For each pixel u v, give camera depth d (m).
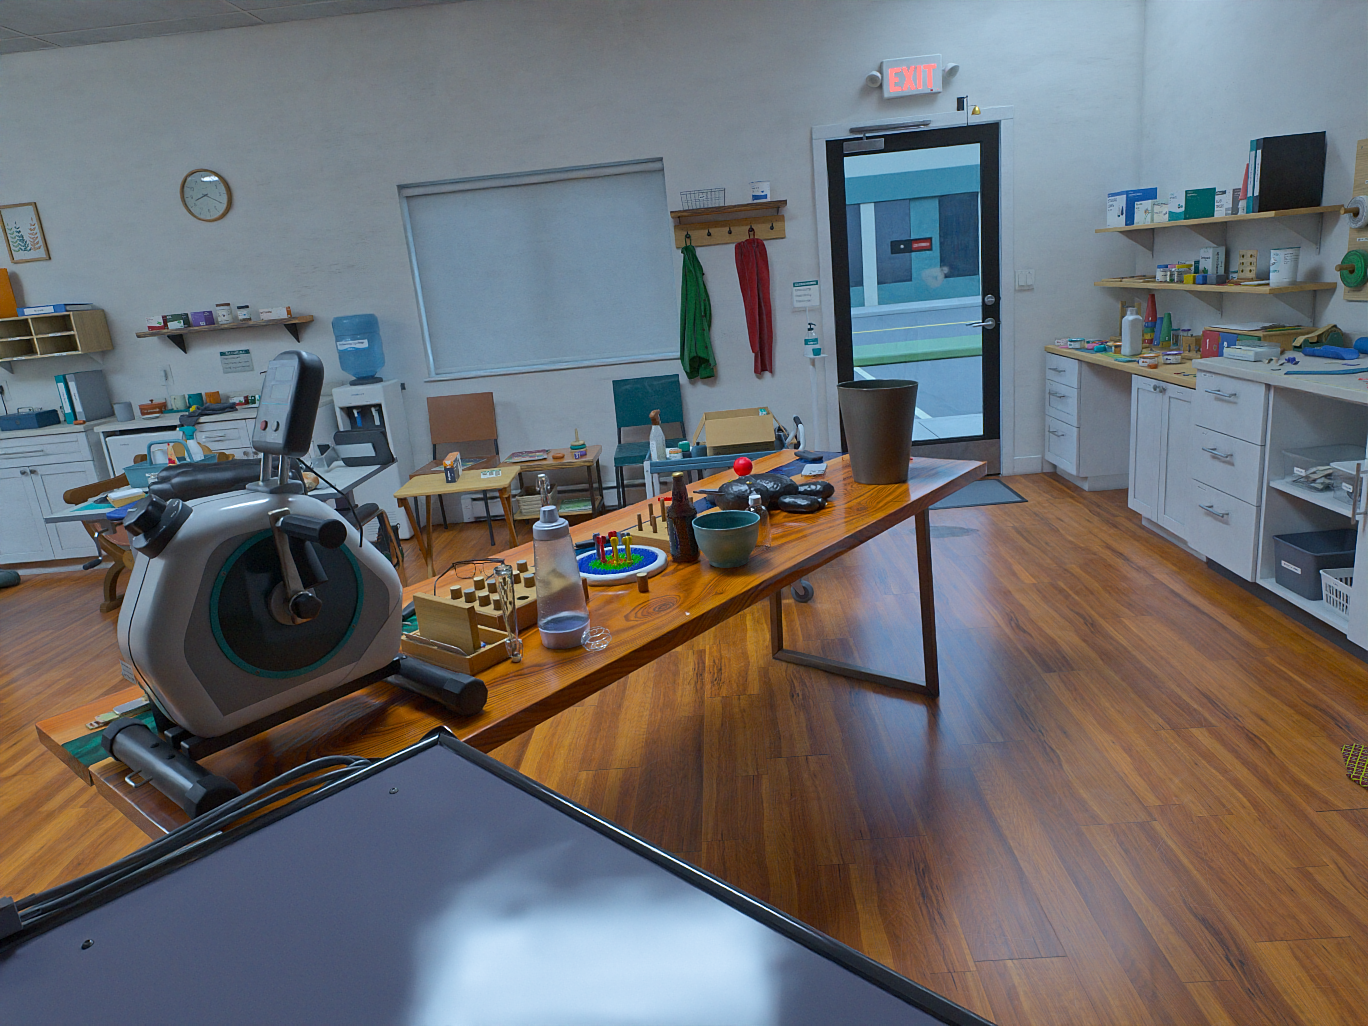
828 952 0.526
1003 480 5.642
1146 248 5.180
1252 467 3.367
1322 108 3.666
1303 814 2.249
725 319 5.548
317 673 1.448
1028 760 2.598
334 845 0.681
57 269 5.581
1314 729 2.612
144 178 5.426
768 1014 0.490
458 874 0.633
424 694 1.555
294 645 1.415
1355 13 3.439
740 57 5.161
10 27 4.829
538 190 5.462
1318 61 3.666
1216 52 4.379
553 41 5.166
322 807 0.734
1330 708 2.713
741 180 5.334
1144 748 2.601
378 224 5.458
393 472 5.478
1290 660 3.027
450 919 0.589
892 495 2.628
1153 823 2.271
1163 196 5.006
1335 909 1.935
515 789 0.734
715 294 5.511
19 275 5.597
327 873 0.648
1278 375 3.138
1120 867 2.126
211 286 5.582
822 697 3.090
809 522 2.441
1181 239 4.853
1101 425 5.116
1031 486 5.444
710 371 5.526
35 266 5.580
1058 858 2.178
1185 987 1.776
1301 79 3.779
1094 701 2.887
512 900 0.601
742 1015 0.491
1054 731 2.736
